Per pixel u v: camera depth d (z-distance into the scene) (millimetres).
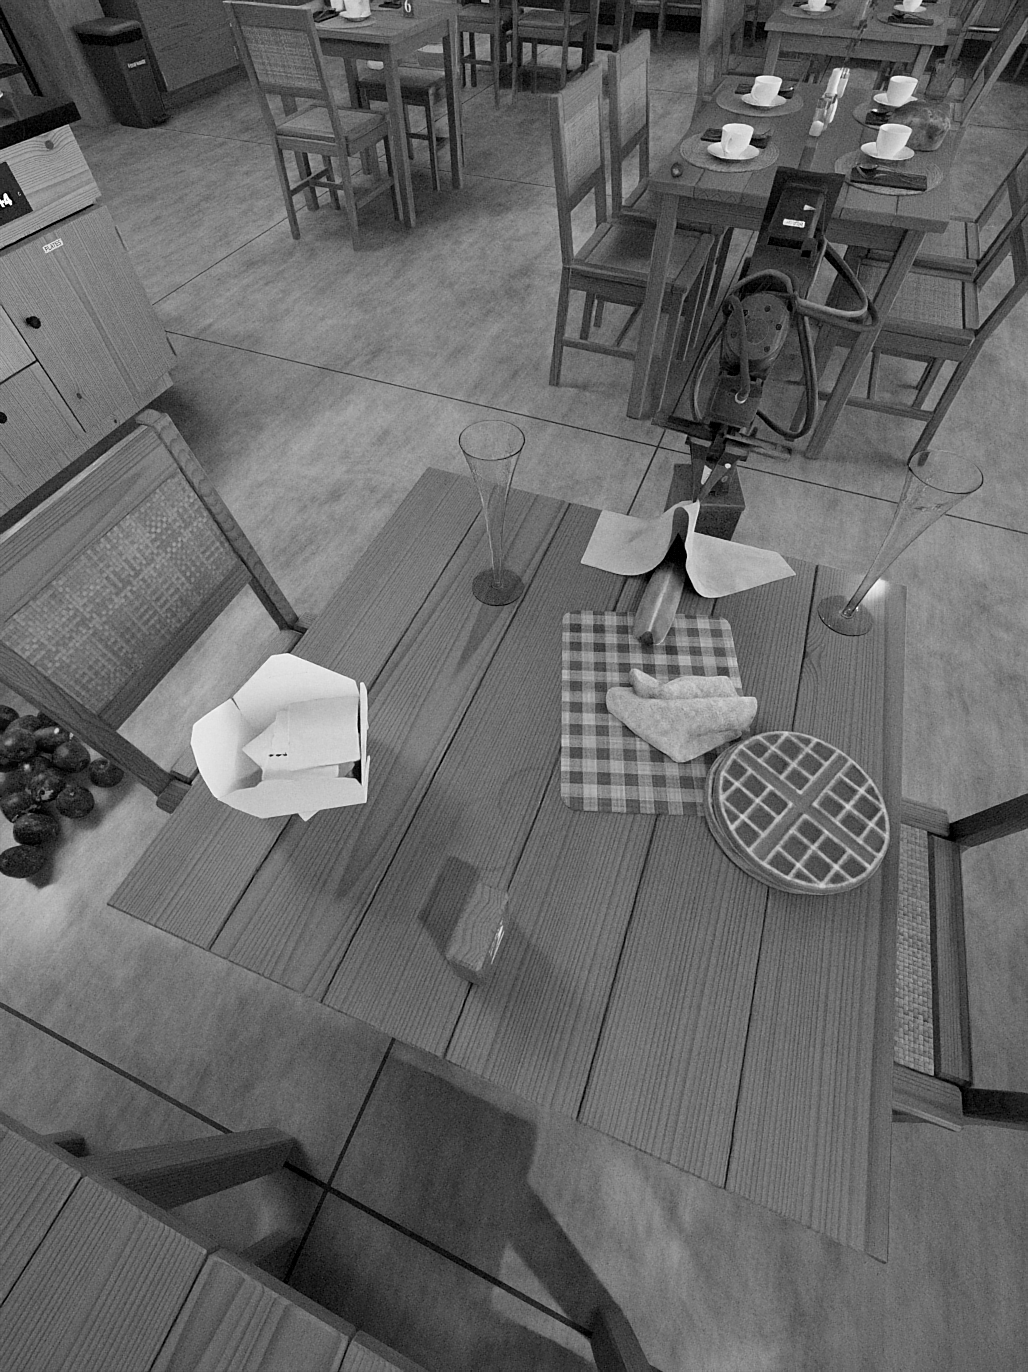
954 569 1902
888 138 1736
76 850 1397
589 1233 1030
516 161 3951
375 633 800
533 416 2359
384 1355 438
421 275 3033
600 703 737
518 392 2452
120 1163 645
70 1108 1125
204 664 1693
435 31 3028
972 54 5464
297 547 1952
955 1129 750
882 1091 521
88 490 795
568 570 865
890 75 4709
